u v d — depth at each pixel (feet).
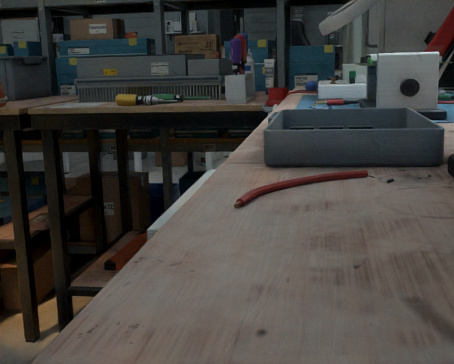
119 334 0.560
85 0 8.103
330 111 1.922
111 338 0.552
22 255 6.291
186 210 1.020
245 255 0.776
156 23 8.010
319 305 0.612
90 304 0.632
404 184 1.175
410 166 1.353
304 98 3.701
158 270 0.729
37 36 14.814
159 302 0.632
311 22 25.746
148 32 26.946
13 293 7.357
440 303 0.608
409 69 2.250
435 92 2.252
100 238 8.469
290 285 0.669
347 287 0.658
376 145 1.349
